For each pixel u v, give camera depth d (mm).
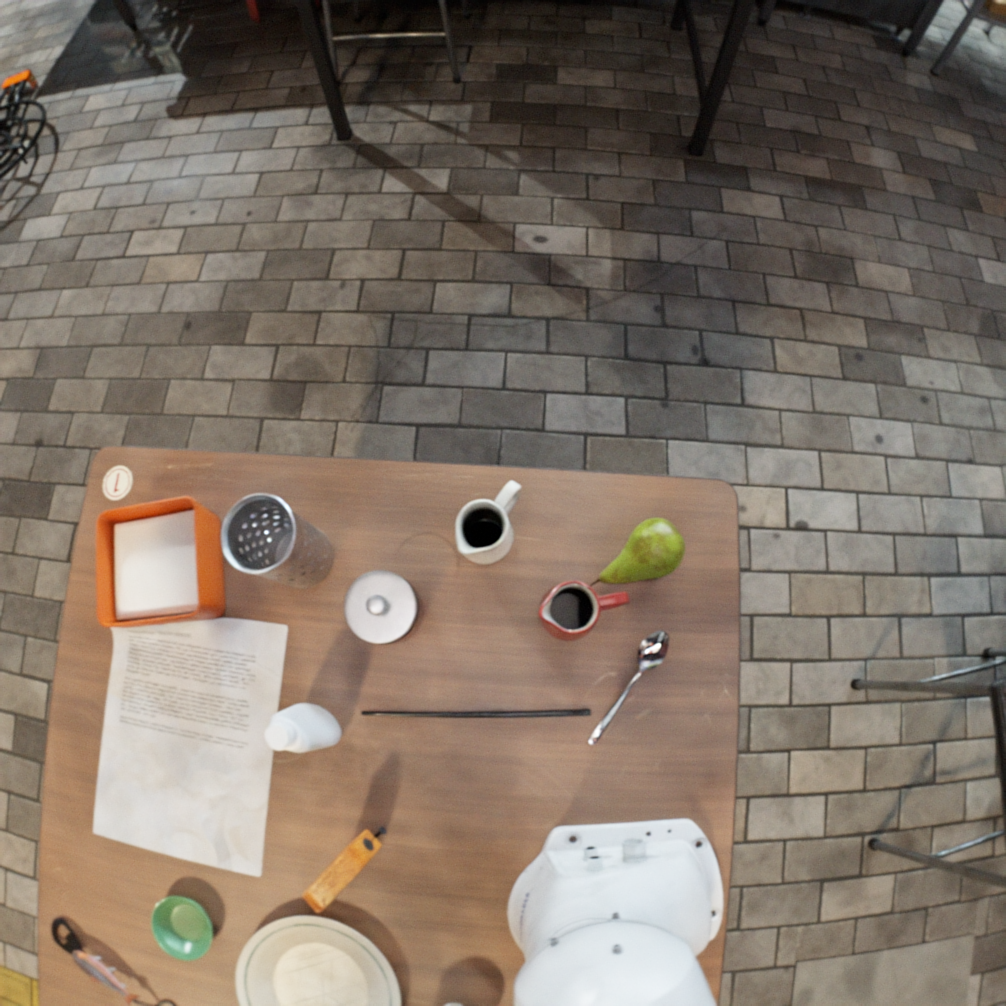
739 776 1265
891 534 1418
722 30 1956
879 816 1223
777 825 1230
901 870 1183
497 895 559
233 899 555
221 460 693
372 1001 518
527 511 673
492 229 1673
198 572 585
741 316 1589
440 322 1587
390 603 582
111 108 1899
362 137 1790
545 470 686
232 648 632
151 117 1866
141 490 684
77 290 1653
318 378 1547
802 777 1258
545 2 1997
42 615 1375
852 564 1396
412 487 682
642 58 1899
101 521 605
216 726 607
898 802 1230
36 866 1192
